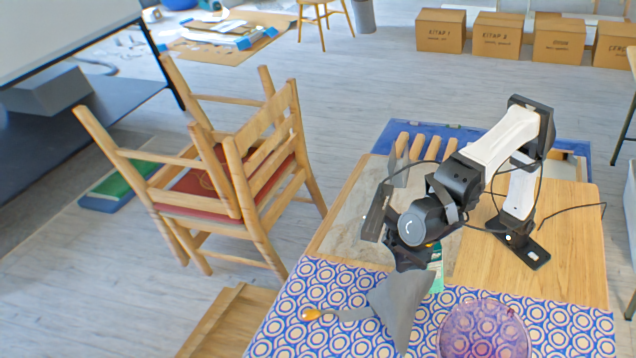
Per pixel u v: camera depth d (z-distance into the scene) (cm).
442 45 366.1
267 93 161.6
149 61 360.2
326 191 233.0
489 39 353.4
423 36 363.8
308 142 268.4
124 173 148.9
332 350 88.9
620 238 206.3
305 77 336.2
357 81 330.8
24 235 206.5
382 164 137.1
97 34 227.3
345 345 89.8
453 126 277.9
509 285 101.6
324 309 96.5
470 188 66.9
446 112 295.6
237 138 130.5
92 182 237.8
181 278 188.1
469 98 310.4
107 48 381.9
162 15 436.2
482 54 363.9
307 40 392.8
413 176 132.5
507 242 110.1
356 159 254.9
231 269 192.1
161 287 184.3
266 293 174.5
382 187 71.5
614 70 345.2
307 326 93.2
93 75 294.0
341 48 378.7
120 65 354.6
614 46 334.7
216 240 205.5
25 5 190.9
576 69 346.4
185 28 397.6
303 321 94.1
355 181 131.0
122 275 189.0
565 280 102.6
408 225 64.6
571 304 97.4
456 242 111.8
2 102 253.6
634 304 165.8
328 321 94.2
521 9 456.3
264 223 160.0
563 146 264.1
